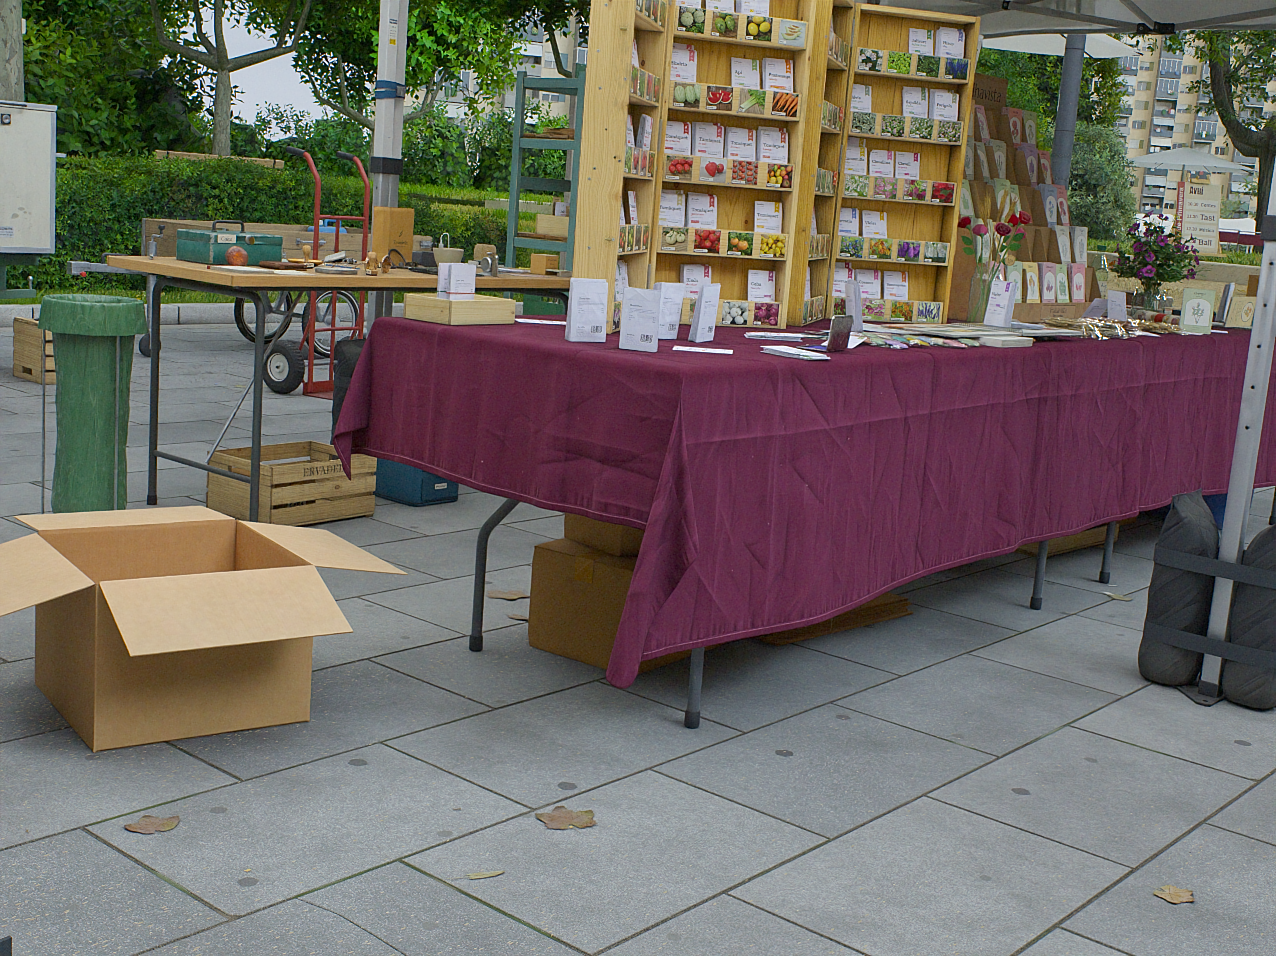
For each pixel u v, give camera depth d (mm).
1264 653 3379
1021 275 4580
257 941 2064
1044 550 4141
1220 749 3143
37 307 8964
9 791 2483
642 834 2506
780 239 3614
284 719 2865
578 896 2268
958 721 3193
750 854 2461
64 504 4171
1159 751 3103
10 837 2318
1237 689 3423
